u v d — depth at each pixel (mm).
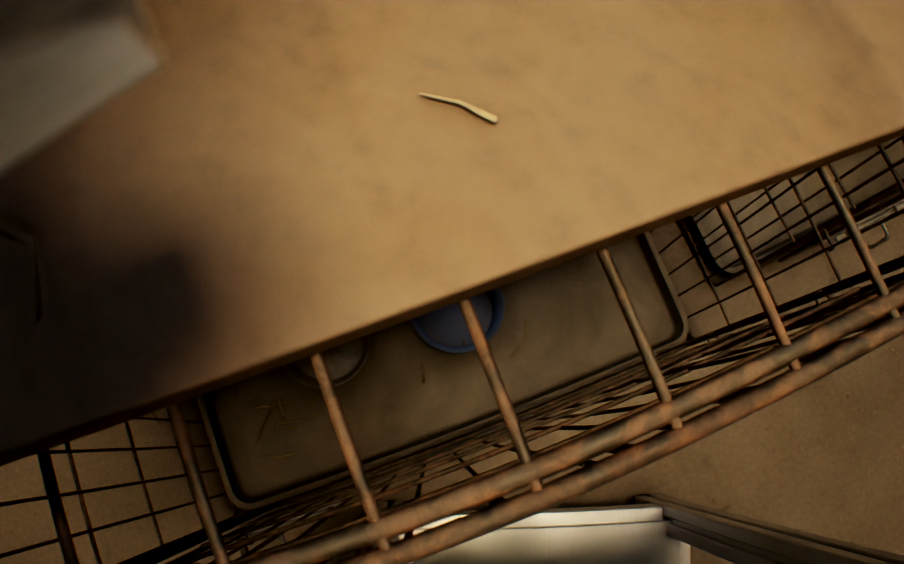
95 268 128
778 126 144
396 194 135
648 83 145
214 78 141
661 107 143
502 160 138
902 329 146
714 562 851
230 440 857
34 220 130
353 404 878
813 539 454
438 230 133
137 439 864
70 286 126
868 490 884
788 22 153
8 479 836
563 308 926
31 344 123
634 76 145
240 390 876
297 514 528
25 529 818
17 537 814
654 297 936
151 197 132
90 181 133
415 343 904
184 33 144
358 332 131
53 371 121
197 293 127
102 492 840
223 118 138
